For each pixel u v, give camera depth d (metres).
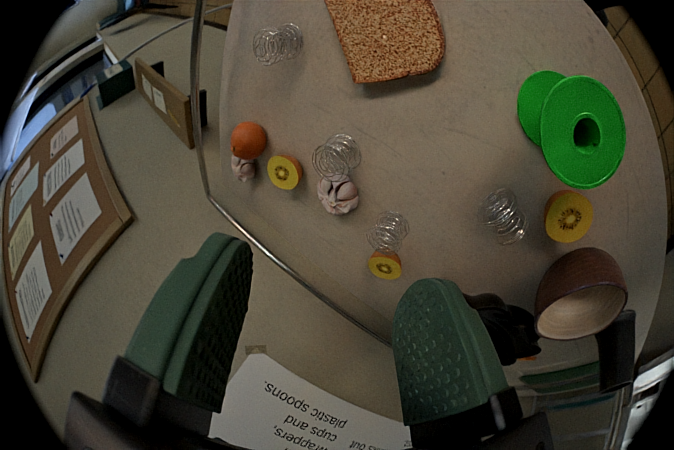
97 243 0.236
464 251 0.239
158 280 0.312
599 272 0.081
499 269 0.223
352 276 0.431
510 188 0.158
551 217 0.120
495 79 0.107
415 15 0.096
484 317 0.284
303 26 0.145
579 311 0.130
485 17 0.074
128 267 0.282
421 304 0.068
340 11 0.113
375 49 0.131
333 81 0.181
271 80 0.210
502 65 0.096
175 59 0.605
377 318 0.490
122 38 0.487
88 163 0.263
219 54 0.747
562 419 0.384
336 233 0.356
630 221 0.067
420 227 0.254
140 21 0.686
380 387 0.405
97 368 0.135
